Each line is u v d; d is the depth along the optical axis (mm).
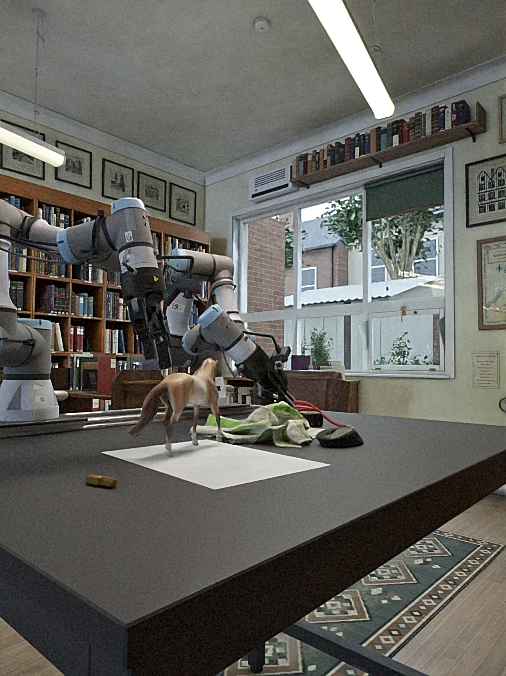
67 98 4579
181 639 288
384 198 4775
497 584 2257
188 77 4223
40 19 3527
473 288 4080
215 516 449
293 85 4327
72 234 840
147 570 330
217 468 654
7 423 906
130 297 812
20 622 367
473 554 2602
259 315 5869
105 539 387
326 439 833
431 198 4451
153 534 400
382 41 3728
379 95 2654
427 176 4486
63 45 3814
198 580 316
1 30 3649
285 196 5504
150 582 312
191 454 753
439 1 3314
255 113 4817
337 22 2088
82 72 4166
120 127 5132
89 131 5170
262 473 627
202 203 6442
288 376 3631
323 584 420
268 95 4492
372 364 4825
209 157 5854
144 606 281
